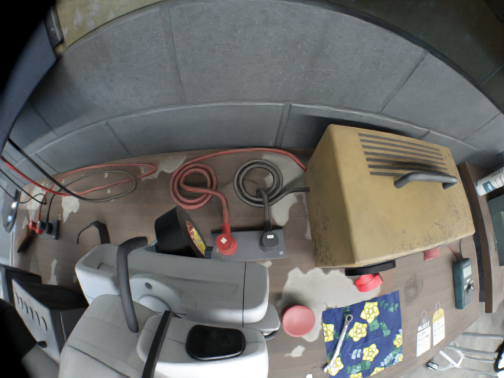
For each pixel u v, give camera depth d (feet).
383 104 1.168
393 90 1.033
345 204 0.833
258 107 1.101
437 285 1.524
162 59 0.592
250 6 0.475
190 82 0.792
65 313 0.360
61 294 0.504
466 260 1.568
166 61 0.613
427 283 1.503
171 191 1.205
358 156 0.917
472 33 0.445
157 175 1.238
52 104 0.328
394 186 0.918
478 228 1.908
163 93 0.795
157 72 0.650
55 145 0.607
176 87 0.799
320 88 1.008
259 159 1.444
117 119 0.813
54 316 0.255
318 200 1.155
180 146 1.304
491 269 1.631
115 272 0.364
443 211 0.973
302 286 1.264
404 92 1.028
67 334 0.303
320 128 1.393
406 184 0.947
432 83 0.912
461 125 1.323
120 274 0.185
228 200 1.325
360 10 0.515
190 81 0.786
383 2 0.453
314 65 0.841
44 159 0.605
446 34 0.529
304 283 1.273
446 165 1.128
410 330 1.322
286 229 1.362
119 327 0.166
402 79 0.931
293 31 0.632
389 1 0.441
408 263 1.514
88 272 0.269
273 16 0.543
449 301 1.507
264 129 1.323
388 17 0.529
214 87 0.875
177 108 0.943
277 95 1.029
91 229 0.942
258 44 0.678
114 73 0.509
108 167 1.122
